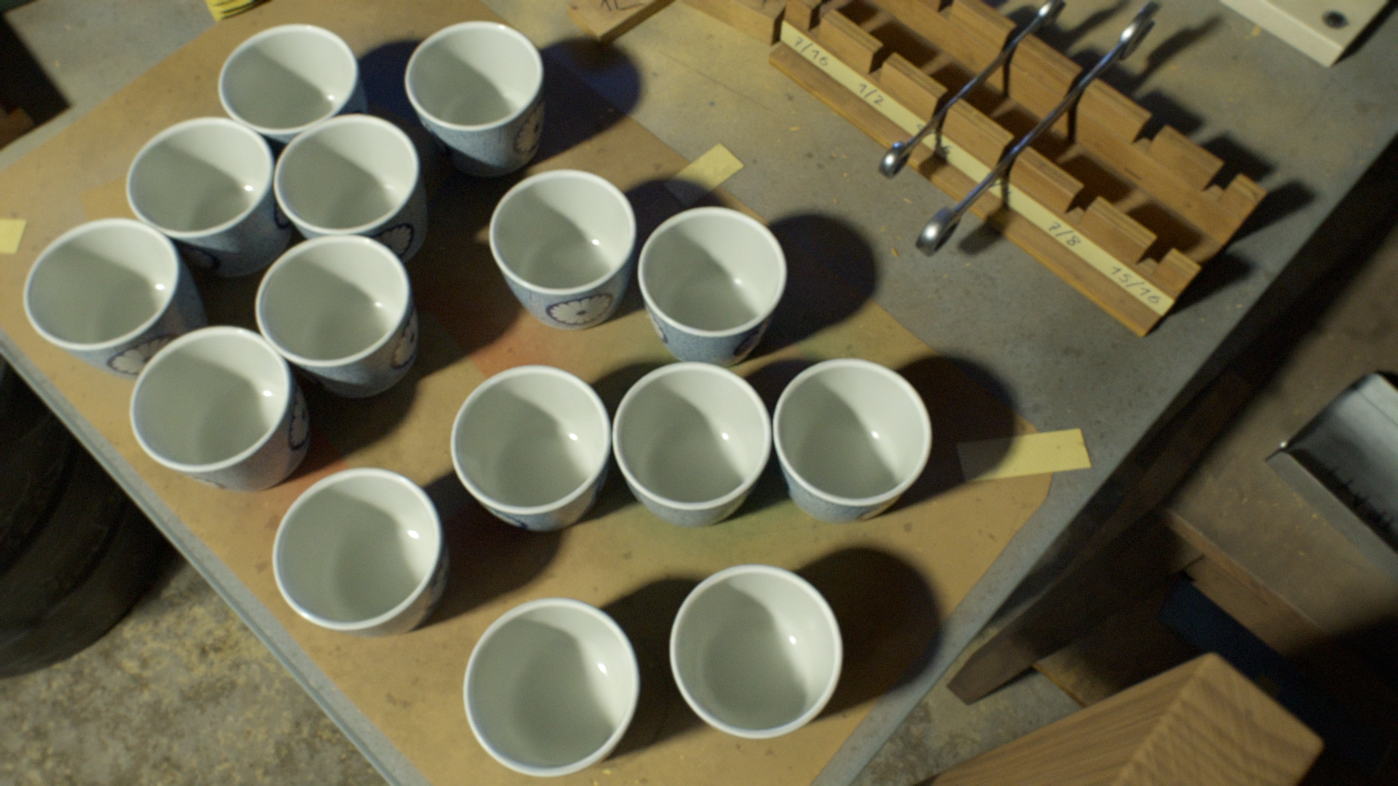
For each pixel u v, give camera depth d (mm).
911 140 684
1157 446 1554
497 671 564
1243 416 785
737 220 641
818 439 641
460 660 595
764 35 766
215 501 630
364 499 595
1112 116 691
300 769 1435
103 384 659
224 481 592
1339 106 756
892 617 608
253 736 1451
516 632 558
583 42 771
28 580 1276
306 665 593
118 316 668
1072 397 664
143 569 1498
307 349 656
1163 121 749
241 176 702
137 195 645
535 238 684
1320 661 807
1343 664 788
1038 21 723
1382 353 807
